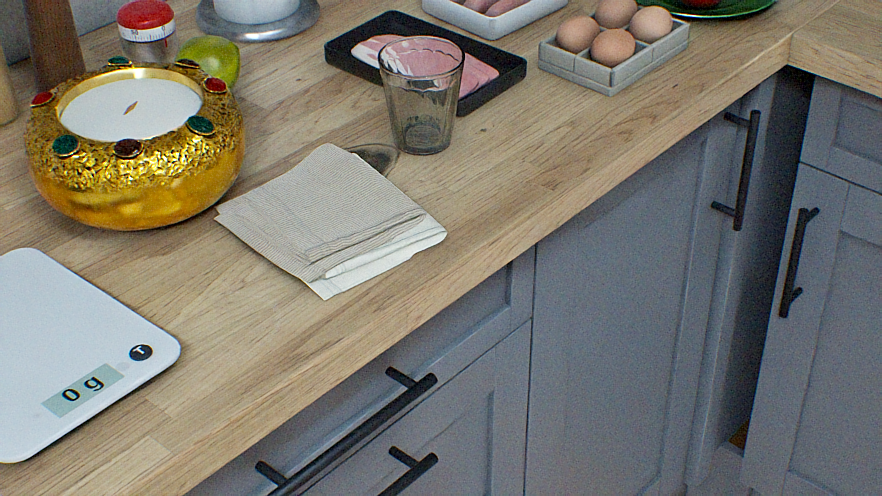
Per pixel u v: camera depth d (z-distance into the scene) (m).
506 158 1.275
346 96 1.374
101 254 1.148
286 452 1.136
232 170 1.176
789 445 1.846
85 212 1.133
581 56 1.382
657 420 1.786
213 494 1.079
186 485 0.968
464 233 1.173
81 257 1.145
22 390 0.979
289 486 1.071
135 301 1.095
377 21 1.479
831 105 1.543
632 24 1.416
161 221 1.148
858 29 1.497
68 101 1.194
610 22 1.434
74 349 1.017
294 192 1.192
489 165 1.265
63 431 0.946
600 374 1.579
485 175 1.250
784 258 1.697
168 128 1.160
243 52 1.455
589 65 1.369
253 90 1.385
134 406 0.991
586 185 1.258
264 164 1.267
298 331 1.062
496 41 1.475
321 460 1.094
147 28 1.391
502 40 1.477
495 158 1.275
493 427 1.402
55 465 0.941
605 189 1.291
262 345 1.048
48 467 0.939
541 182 1.240
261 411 1.003
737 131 1.583
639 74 1.397
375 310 1.084
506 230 1.177
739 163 1.603
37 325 1.041
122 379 0.989
